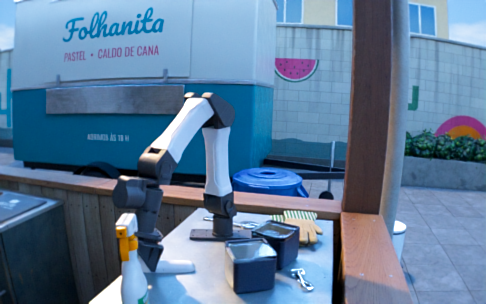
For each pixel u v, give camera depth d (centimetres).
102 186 153.4
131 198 75.8
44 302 140.4
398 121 138.1
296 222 117.0
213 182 103.3
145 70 353.9
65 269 158.4
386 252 97.3
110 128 374.7
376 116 124.3
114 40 352.0
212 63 345.6
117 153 379.1
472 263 291.9
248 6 329.4
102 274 163.6
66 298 157.7
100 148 381.2
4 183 168.2
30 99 384.1
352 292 76.4
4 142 833.7
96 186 153.8
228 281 82.5
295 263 95.2
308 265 94.1
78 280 168.4
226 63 343.8
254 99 349.7
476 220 411.7
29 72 377.4
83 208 158.6
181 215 148.0
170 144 83.7
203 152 364.8
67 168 410.1
